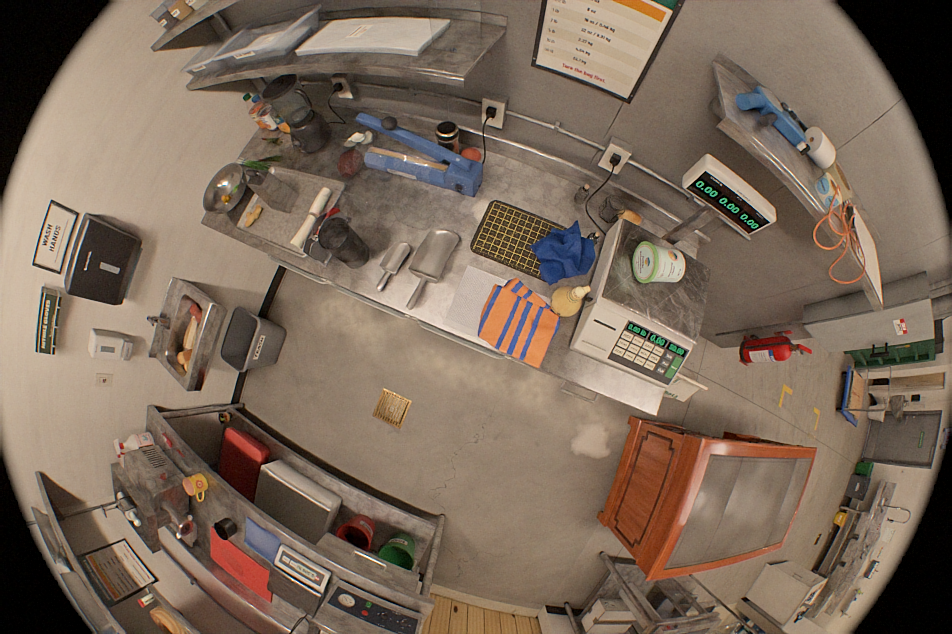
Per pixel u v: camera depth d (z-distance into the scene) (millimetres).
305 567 809
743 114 304
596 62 514
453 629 1295
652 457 1390
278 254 997
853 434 1620
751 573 1511
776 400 1758
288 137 1070
